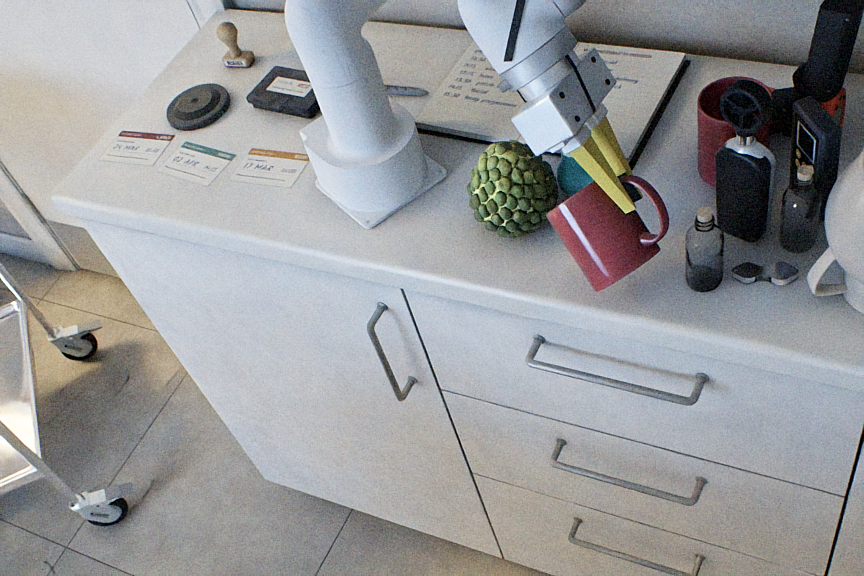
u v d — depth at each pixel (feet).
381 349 4.065
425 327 4.008
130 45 5.648
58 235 8.212
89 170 4.407
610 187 3.033
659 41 4.135
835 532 3.984
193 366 5.424
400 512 5.954
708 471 4.006
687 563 4.827
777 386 3.340
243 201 4.057
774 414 3.482
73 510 6.595
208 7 5.046
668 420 3.814
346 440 5.369
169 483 7.032
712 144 3.426
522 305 3.498
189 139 4.391
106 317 8.185
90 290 8.426
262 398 5.382
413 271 3.636
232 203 4.064
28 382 6.698
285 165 4.139
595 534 5.004
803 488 3.806
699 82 3.949
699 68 4.000
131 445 7.310
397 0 4.551
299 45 3.309
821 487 3.746
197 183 4.190
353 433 5.246
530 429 4.357
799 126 3.208
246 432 5.940
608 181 3.015
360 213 3.845
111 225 4.433
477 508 5.382
